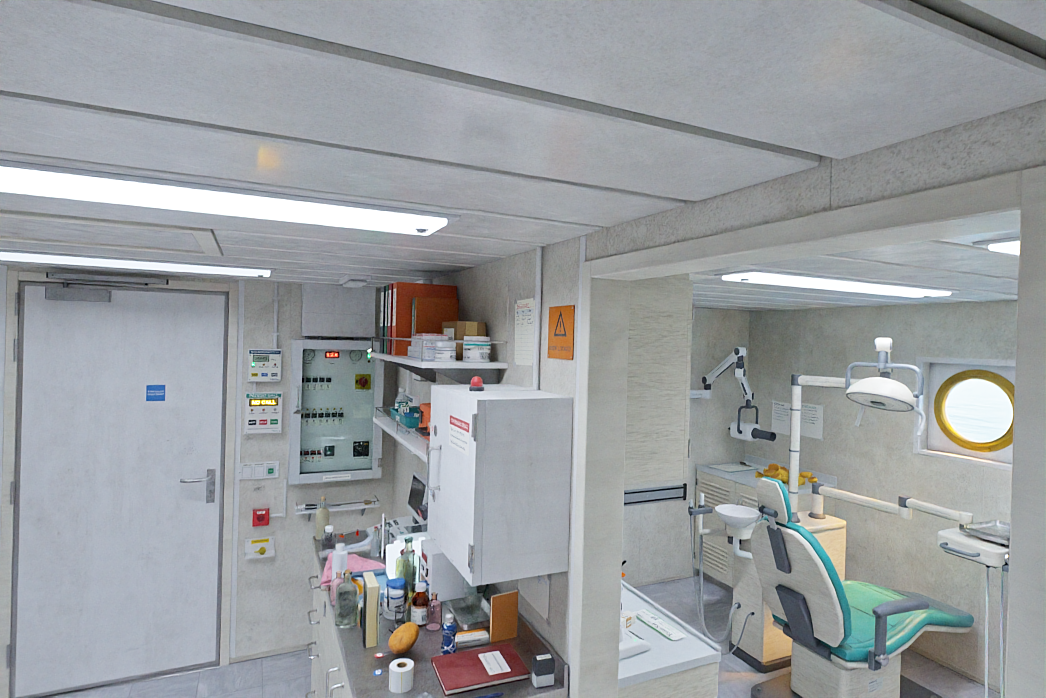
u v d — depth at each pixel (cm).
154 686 298.2
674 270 128.6
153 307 302.8
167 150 90.5
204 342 312.9
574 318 157.4
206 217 143.8
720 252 106.5
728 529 331.8
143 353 301.3
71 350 288.5
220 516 317.5
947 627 303.7
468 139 81.5
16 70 63.5
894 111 67.7
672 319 171.8
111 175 104.7
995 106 65.6
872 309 383.9
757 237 98.7
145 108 73.4
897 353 368.2
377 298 351.5
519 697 148.9
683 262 116.1
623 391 152.9
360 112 72.7
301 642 336.5
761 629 328.4
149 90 67.8
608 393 150.9
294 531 333.9
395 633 168.2
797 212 92.8
